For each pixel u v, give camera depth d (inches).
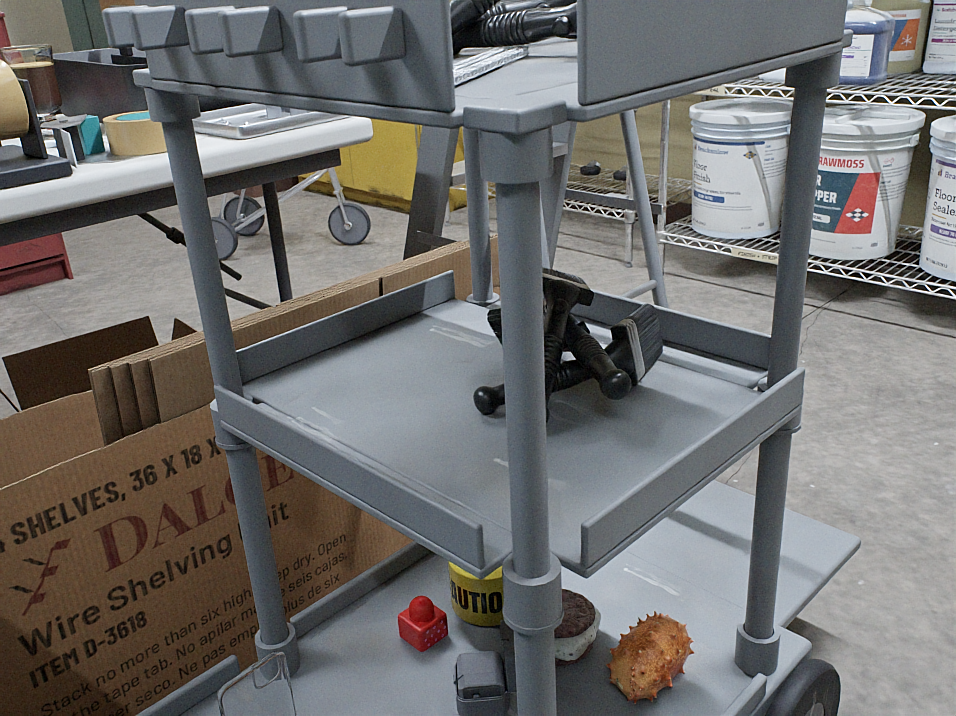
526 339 22.91
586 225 134.96
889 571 58.92
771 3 25.45
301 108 25.12
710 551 50.83
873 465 70.48
